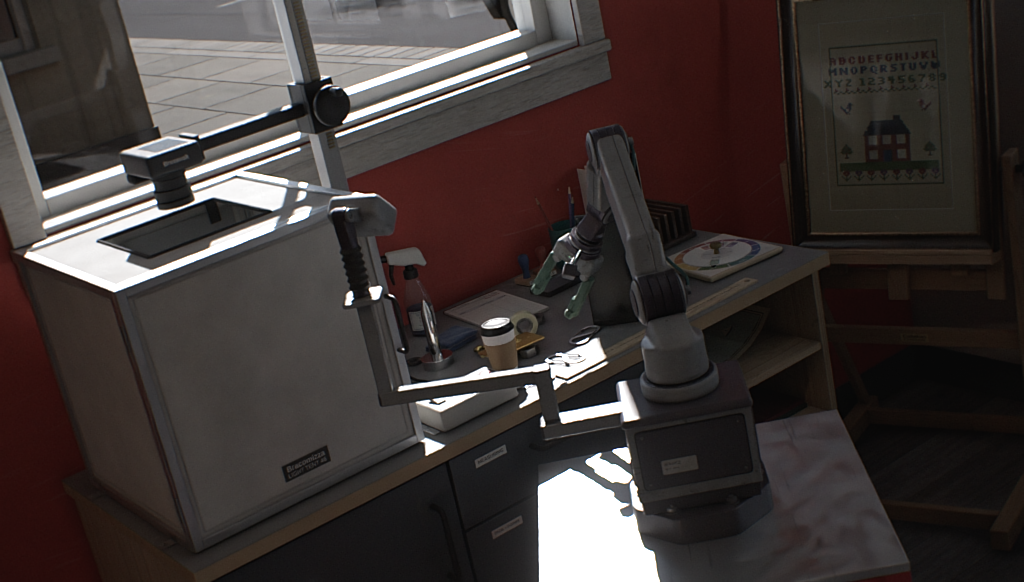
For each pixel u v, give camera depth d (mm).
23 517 2837
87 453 2784
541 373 2325
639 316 2364
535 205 3439
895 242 3535
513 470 2750
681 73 3639
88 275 2404
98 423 2651
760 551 2283
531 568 2812
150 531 2562
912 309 4291
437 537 2671
